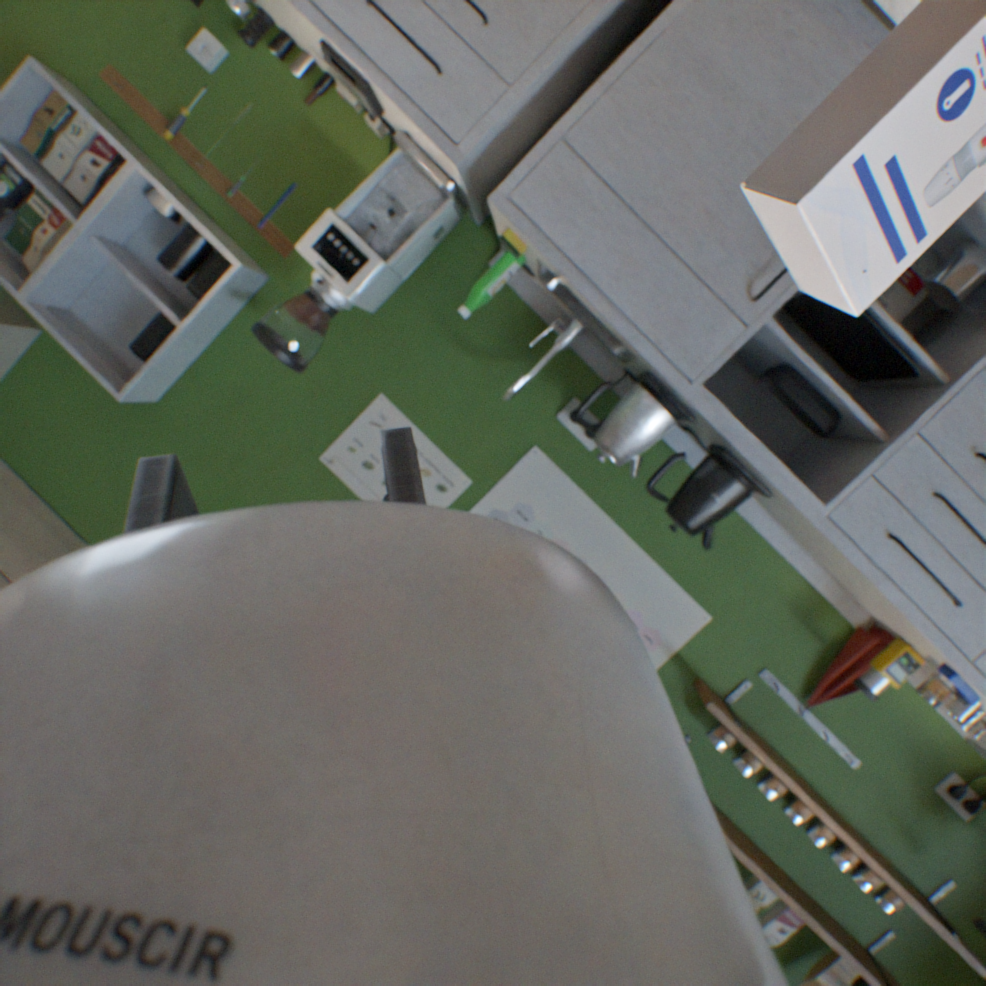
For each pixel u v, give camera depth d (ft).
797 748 8.240
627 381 7.847
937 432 5.894
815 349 7.621
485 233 7.826
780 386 6.277
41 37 7.847
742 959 0.167
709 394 5.953
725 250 5.831
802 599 8.062
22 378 8.250
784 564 8.032
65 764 0.166
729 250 5.829
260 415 8.155
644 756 0.198
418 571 0.210
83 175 7.686
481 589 0.212
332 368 8.060
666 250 5.853
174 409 8.198
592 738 0.191
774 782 7.815
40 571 0.223
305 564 0.205
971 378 5.836
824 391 6.213
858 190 0.838
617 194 5.837
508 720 0.183
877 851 8.320
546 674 0.199
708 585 8.099
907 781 8.216
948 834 8.257
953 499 5.942
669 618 8.135
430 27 5.767
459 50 5.775
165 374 7.835
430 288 7.915
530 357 7.937
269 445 8.186
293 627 0.189
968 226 6.088
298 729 0.169
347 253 6.637
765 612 8.098
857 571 6.207
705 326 5.899
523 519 8.103
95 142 7.612
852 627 8.067
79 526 8.397
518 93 5.787
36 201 7.701
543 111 6.551
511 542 0.238
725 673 8.192
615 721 0.201
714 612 8.127
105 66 7.843
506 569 0.224
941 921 7.925
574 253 5.891
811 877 8.391
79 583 0.208
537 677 0.197
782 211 0.859
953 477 5.924
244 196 7.868
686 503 6.667
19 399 8.278
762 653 8.148
